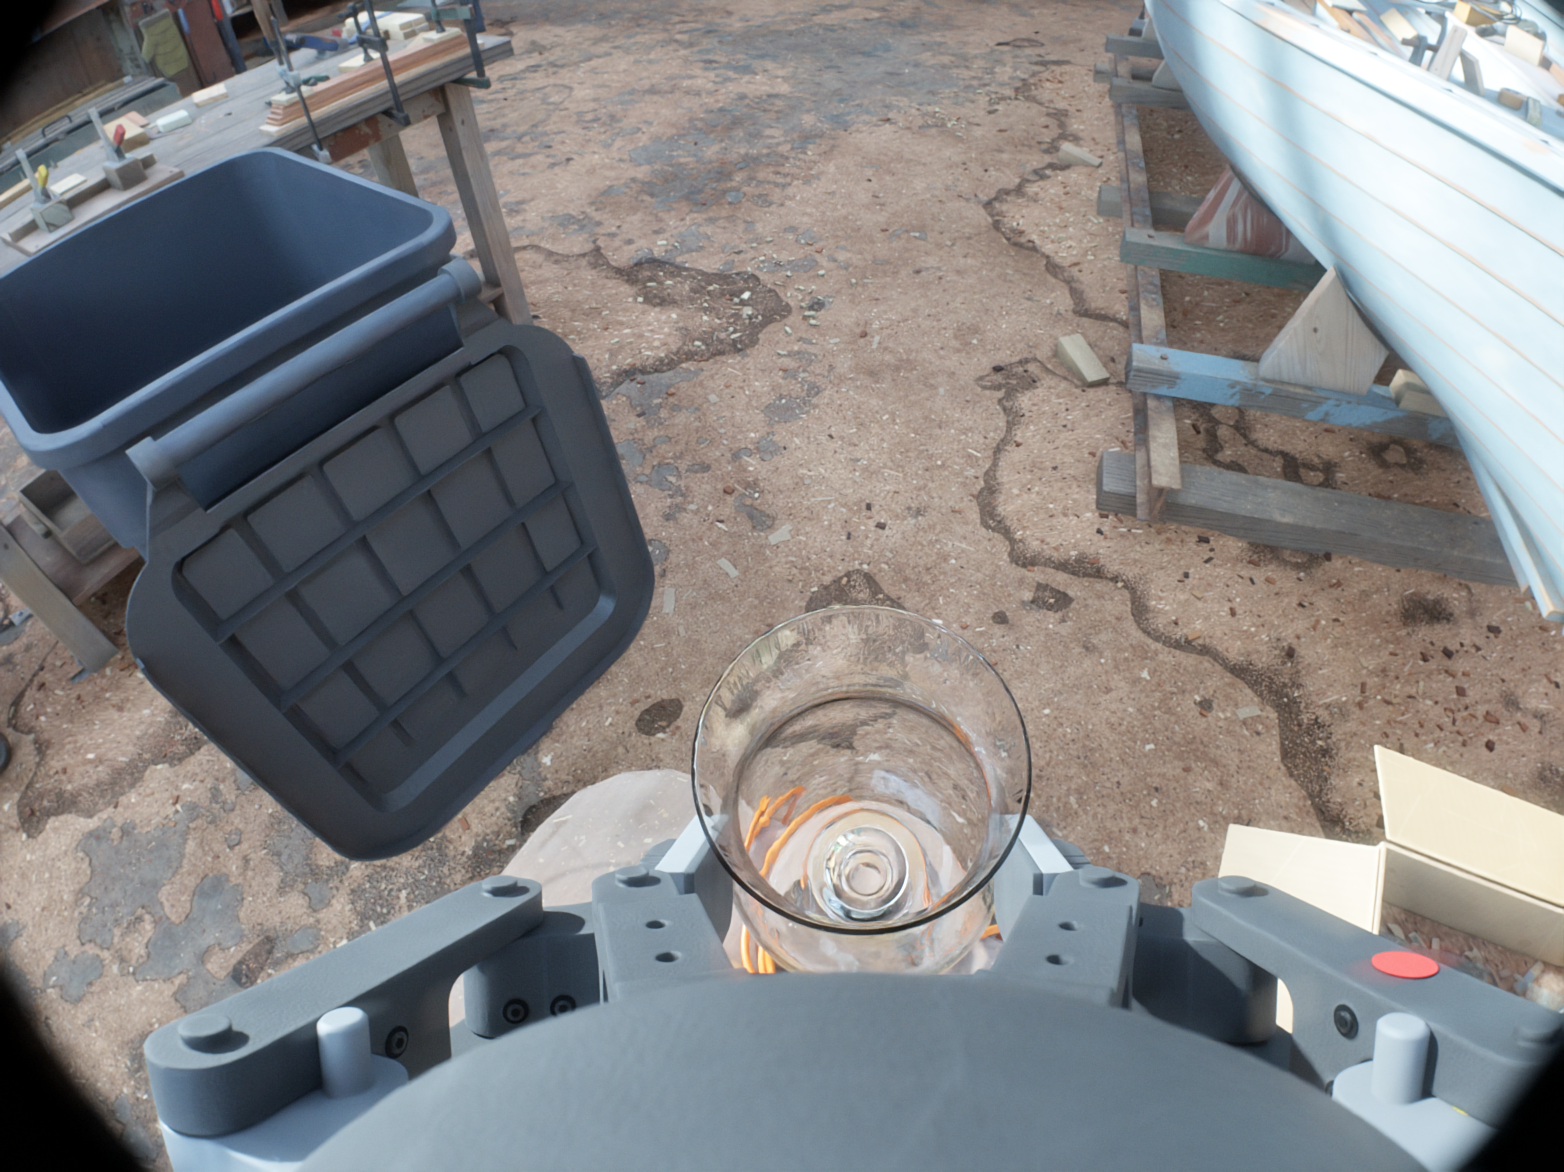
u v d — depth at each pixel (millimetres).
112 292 1081
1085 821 1307
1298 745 1385
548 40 4482
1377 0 3040
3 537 1254
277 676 908
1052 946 80
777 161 3129
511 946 105
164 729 1433
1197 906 103
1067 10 4807
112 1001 1084
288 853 1275
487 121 3563
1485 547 1590
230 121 1488
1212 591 1621
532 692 1269
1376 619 1560
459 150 1871
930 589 1648
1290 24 1182
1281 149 1474
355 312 886
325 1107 68
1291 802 1312
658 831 544
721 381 2145
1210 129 1994
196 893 1220
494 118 3585
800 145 3238
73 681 1491
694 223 2774
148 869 1243
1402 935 623
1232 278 2114
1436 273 1098
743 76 3874
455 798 1209
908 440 1968
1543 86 1873
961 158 3131
